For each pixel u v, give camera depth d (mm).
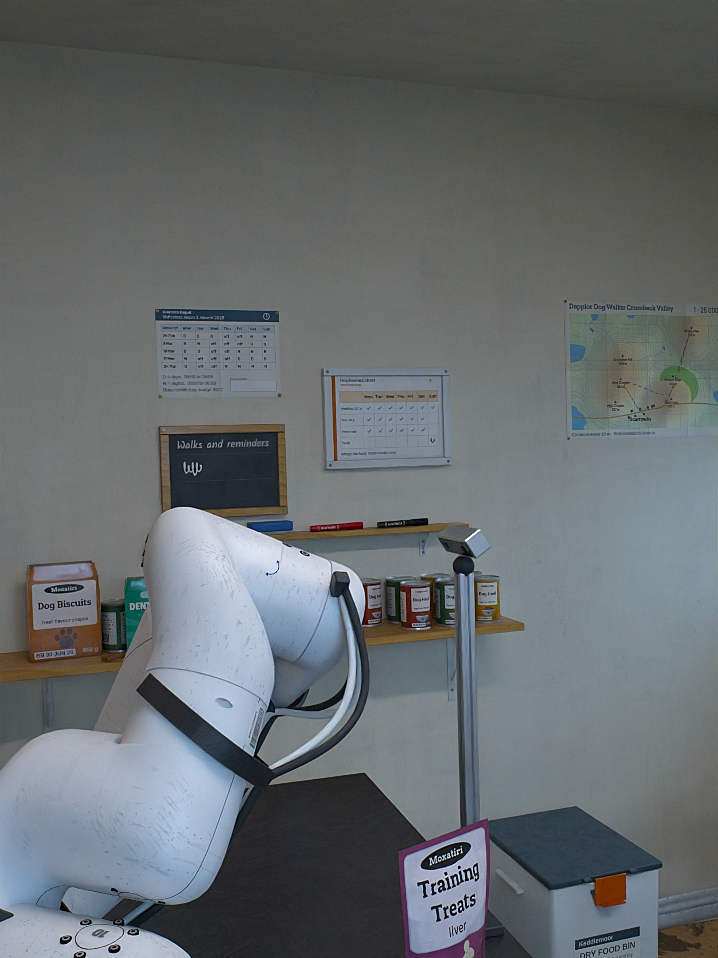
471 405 2458
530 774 2536
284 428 2278
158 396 2202
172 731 569
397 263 2385
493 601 2283
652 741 2657
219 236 2241
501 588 2497
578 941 2110
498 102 2464
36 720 2132
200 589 616
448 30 2097
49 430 2128
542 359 2521
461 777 1203
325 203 2322
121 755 570
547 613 2542
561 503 2549
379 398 2360
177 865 540
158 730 571
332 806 1634
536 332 2514
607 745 2610
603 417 2583
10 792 580
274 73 2274
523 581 2517
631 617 2626
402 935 1194
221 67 2234
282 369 2296
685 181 2653
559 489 2546
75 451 2147
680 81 2435
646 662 2645
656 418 2637
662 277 2635
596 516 2584
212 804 560
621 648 2618
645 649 2643
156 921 1249
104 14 1972
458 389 2445
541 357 2520
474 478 2465
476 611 2290
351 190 2342
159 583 633
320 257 2320
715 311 2693
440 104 2413
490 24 2073
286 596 687
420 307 2407
